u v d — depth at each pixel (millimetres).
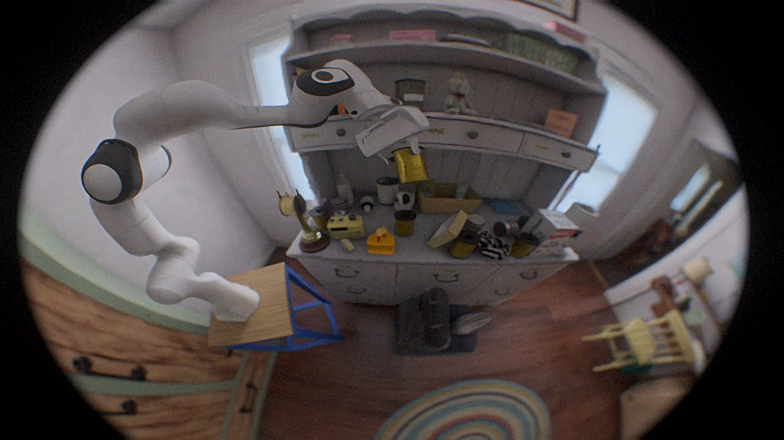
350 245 549
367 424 460
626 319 562
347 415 512
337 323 1088
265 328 425
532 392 478
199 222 839
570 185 472
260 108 226
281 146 833
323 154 703
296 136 441
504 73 333
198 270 816
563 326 831
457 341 521
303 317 1114
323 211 628
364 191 941
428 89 467
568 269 1292
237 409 312
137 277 381
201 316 623
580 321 811
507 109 471
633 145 371
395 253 566
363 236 641
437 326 386
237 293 428
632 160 451
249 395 447
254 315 460
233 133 712
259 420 367
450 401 568
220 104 139
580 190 813
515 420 332
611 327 559
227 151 816
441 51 256
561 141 337
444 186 816
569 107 342
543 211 453
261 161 901
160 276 191
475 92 443
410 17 190
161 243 199
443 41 226
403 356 876
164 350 210
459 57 281
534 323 929
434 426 423
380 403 594
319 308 1187
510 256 525
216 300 350
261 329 420
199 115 124
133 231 133
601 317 754
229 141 755
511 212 725
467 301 968
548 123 388
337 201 719
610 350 466
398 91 401
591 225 1044
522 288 766
